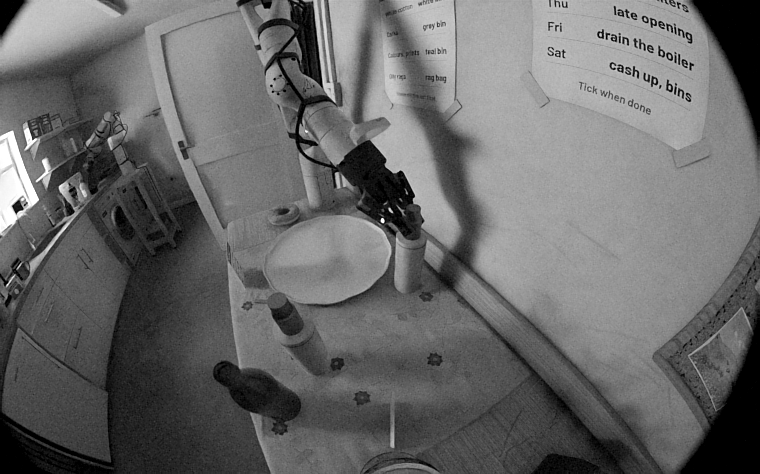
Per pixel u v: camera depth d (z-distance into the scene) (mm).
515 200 298
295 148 1680
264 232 706
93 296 1061
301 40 1442
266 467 660
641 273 139
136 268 1819
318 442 258
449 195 431
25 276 437
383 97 493
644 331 130
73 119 1175
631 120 112
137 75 1644
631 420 107
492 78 248
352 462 230
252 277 553
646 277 132
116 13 640
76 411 382
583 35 111
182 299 1514
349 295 483
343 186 998
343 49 559
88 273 1079
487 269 396
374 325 431
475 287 416
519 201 292
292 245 629
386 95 480
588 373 210
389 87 458
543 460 166
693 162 59
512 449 204
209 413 857
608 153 152
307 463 228
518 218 302
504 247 344
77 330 759
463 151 358
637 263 144
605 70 113
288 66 320
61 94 951
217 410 880
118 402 740
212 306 1468
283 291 502
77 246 1014
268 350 394
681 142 66
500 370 321
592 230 197
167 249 2048
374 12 375
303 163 681
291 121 603
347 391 329
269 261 583
